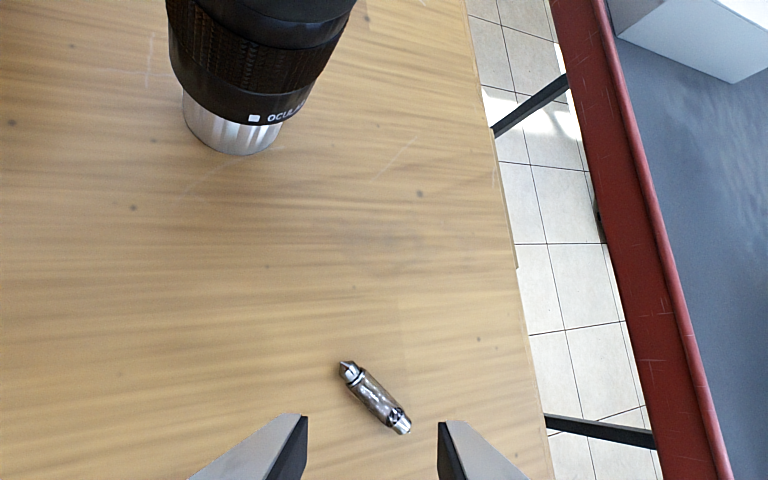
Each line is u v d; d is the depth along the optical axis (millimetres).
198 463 109
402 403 139
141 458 104
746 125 376
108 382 104
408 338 146
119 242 113
